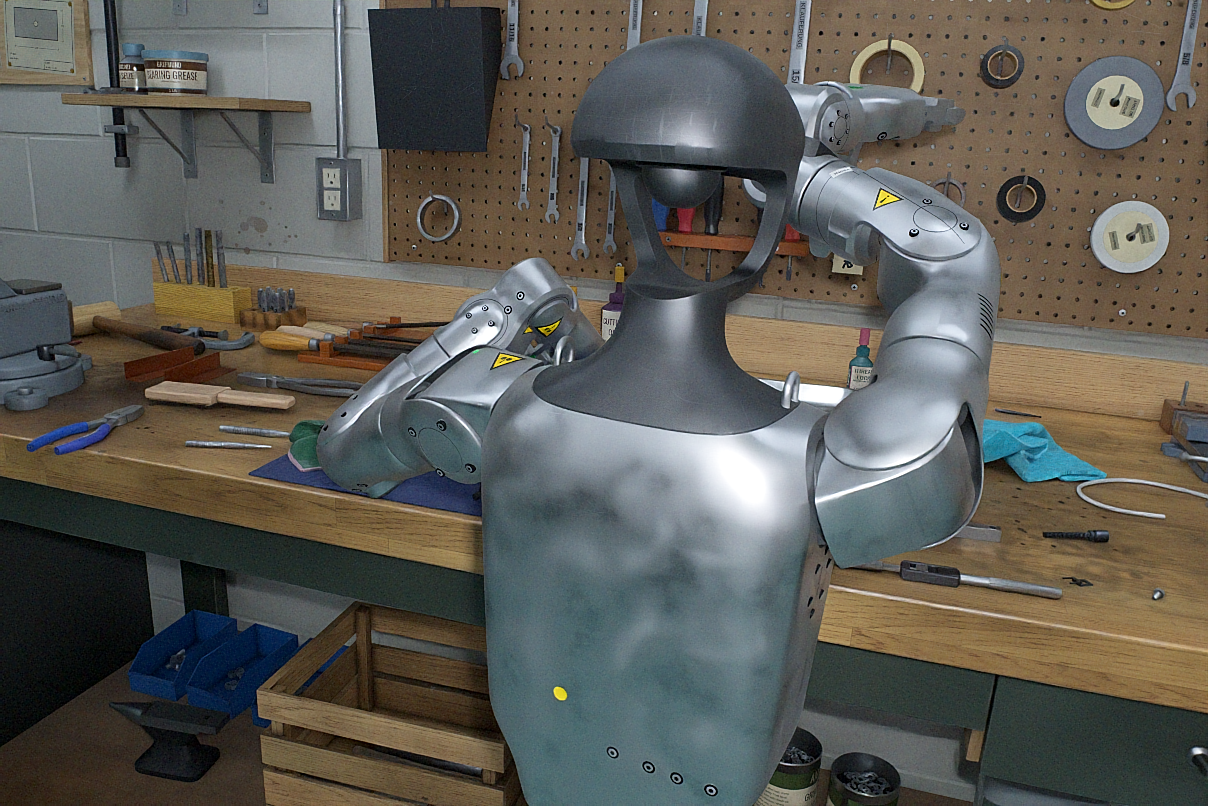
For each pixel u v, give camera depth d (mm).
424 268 1704
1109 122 1256
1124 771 825
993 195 1350
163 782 1512
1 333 1207
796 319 1512
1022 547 908
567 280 1623
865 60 1324
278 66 1687
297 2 1644
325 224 1740
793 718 570
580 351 844
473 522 915
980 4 1292
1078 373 1380
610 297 1509
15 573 1775
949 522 498
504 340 763
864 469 479
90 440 1064
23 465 1093
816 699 1674
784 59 1392
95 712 1679
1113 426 1326
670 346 512
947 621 790
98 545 1967
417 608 1025
